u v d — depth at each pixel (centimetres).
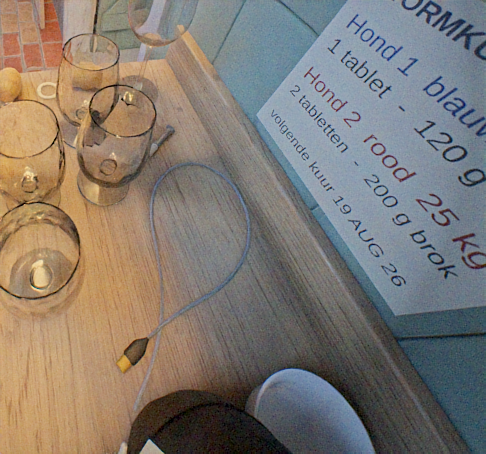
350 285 25.3
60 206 36.1
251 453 15.4
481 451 18.3
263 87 34.9
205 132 44.3
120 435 23.4
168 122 45.2
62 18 183.5
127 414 24.3
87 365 26.4
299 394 24.4
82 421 23.9
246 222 35.7
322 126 27.5
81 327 28.3
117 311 29.3
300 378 23.4
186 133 44.0
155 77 51.4
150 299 30.1
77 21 167.6
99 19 165.4
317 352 27.5
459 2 17.4
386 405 22.3
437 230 19.6
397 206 22.0
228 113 38.7
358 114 24.2
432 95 19.3
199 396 20.2
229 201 37.4
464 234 18.3
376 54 22.4
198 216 36.0
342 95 25.3
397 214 22.0
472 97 17.4
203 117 44.5
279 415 24.2
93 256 32.6
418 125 20.2
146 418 20.4
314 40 27.8
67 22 167.0
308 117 28.9
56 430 23.5
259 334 28.4
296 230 29.8
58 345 27.3
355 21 23.6
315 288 28.1
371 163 23.6
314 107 28.1
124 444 20.0
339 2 25.1
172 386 25.6
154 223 35.3
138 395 25.0
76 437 23.3
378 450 23.1
